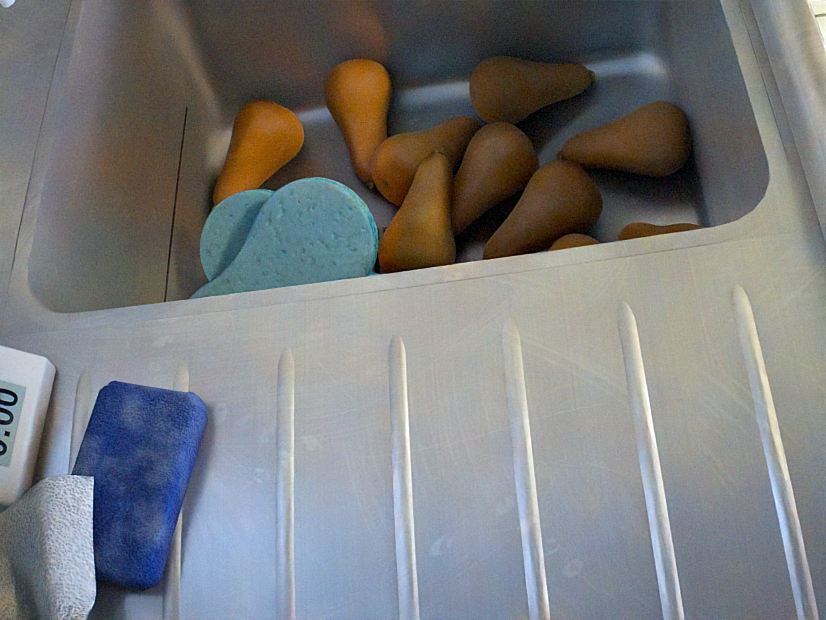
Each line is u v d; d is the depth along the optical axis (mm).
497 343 594
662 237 623
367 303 619
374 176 1008
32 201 696
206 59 1049
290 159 1063
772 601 490
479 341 596
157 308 633
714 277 603
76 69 785
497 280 619
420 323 607
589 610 499
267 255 880
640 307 597
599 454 548
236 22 1022
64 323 633
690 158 1013
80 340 625
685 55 963
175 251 947
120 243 825
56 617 481
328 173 1069
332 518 542
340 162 1076
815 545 504
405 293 620
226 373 601
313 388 590
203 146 1069
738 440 543
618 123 1001
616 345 585
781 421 546
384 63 1085
